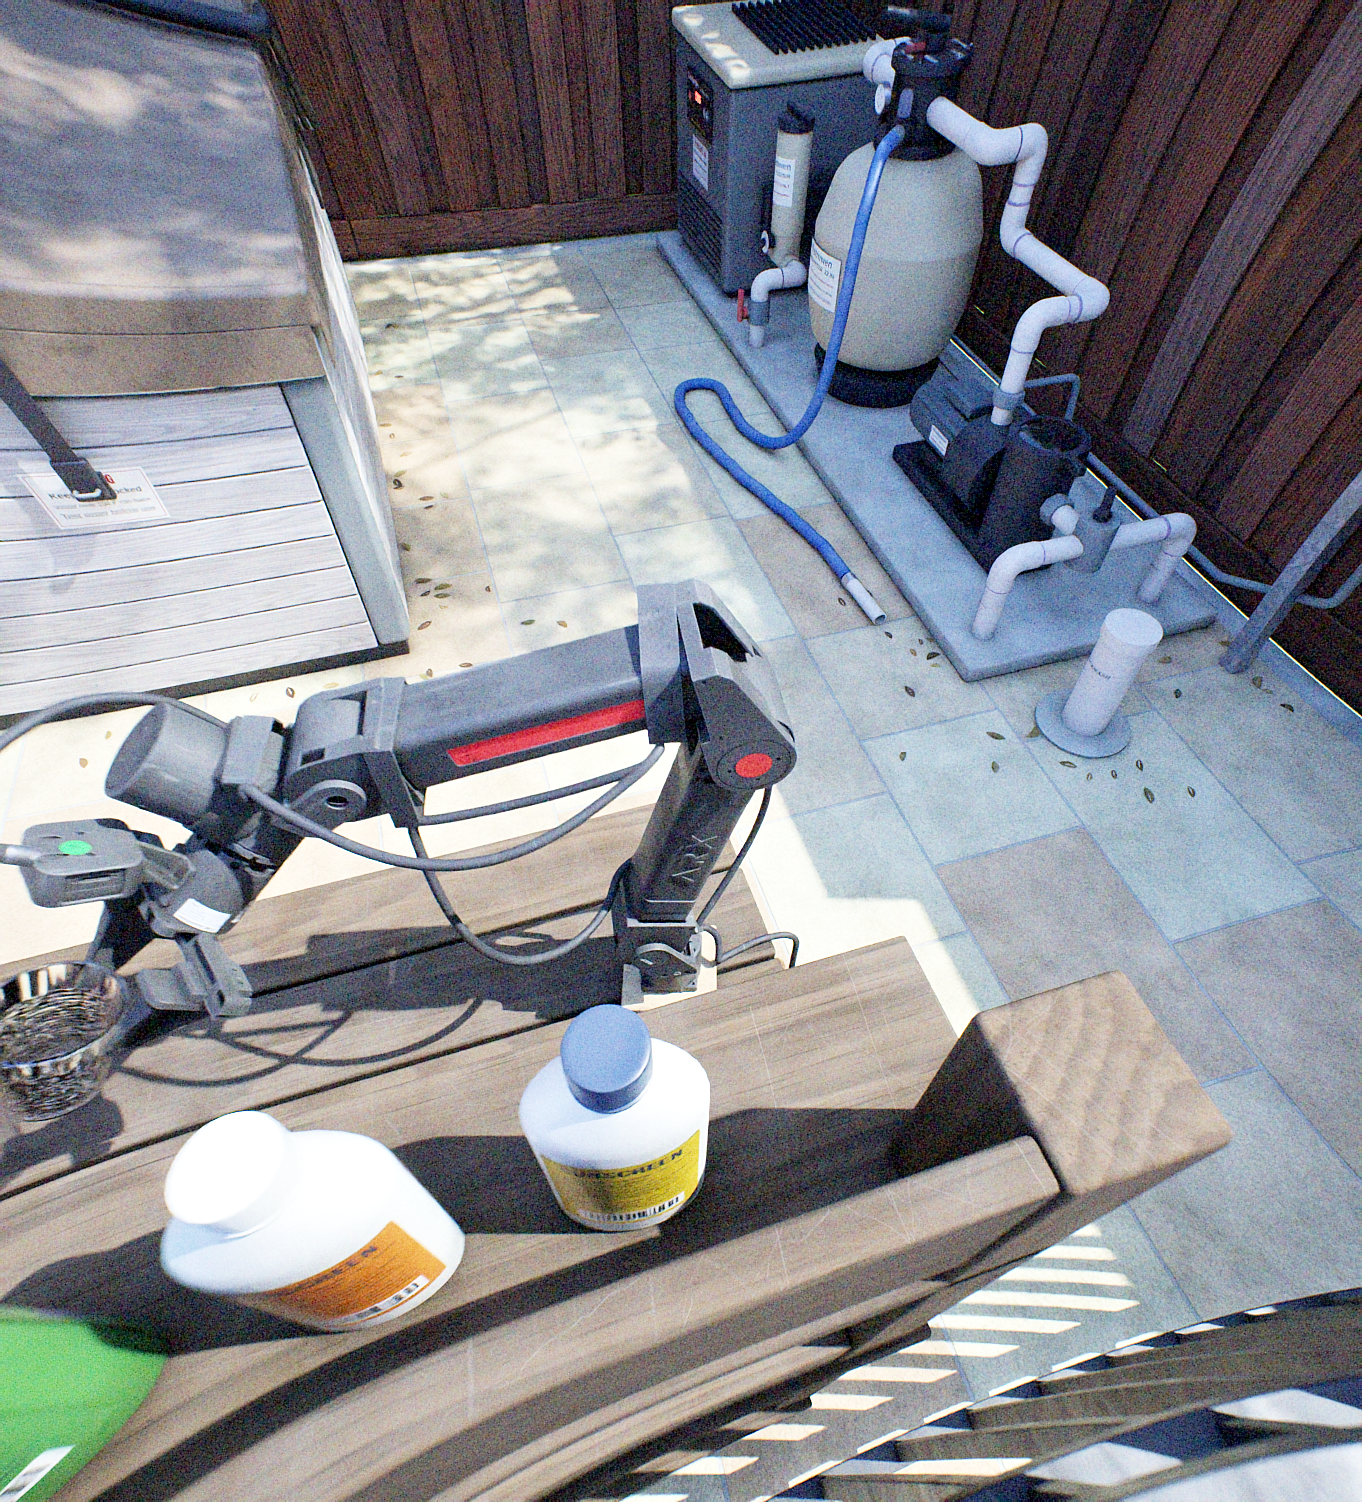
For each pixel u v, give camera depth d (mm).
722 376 3424
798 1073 436
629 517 2833
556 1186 343
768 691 552
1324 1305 1363
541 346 3561
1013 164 3137
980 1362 1412
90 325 1607
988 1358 1415
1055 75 2903
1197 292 2519
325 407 1837
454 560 2681
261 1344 367
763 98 3215
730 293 3722
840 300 2635
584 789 529
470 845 2019
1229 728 2277
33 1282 386
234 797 515
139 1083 788
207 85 2130
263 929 884
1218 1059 1724
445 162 3897
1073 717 2218
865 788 2138
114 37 2177
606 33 3769
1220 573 2415
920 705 2317
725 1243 249
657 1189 341
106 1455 355
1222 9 2440
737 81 3146
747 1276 243
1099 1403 870
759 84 3176
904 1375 1399
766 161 3360
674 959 743
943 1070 327
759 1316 261
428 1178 404
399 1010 832
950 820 2080
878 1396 1382
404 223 4003
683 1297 240
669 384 3379
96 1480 352
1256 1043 1745
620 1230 385
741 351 3440
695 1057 441
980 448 2475
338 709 525
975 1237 282
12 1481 323
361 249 4029
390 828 2047
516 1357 231
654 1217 376
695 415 3237
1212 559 2636
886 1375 1398
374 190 3908
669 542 2753
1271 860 2019
